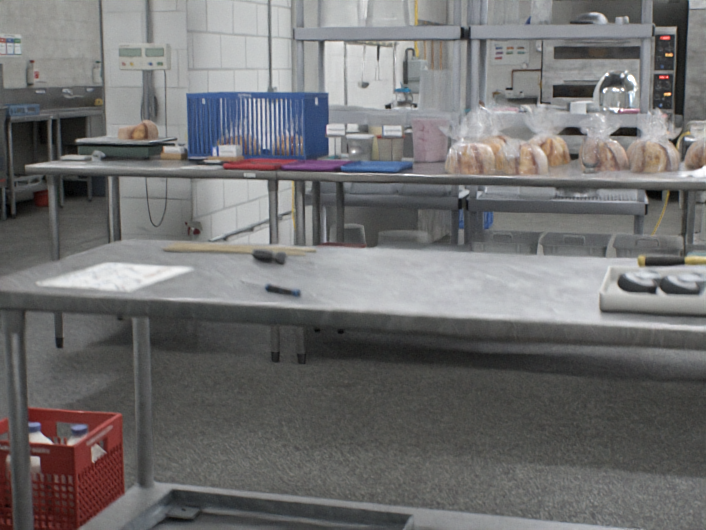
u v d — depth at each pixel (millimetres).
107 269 2580
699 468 3946
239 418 4517
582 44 11752
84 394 4852
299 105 5542
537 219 10421
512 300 2233
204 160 5469
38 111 10908
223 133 6082
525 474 3890
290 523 2819
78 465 3335
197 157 5670
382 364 5335
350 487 3772
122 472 3641
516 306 2177
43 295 2326
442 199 6130
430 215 8372
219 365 5322
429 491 3735
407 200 6181
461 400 4756
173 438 4274
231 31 6930
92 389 4928
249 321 2218
